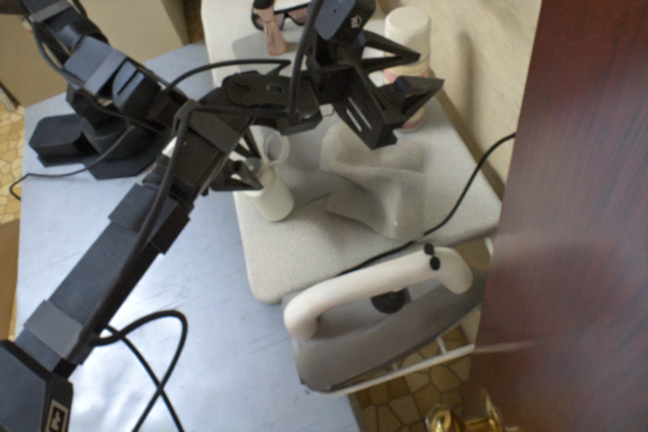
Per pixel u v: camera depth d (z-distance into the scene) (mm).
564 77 184
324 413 662
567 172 201
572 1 166
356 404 1171
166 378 504
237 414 681
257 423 669
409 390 1346
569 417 271
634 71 143
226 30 1073
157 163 360
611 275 186
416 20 673
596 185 181
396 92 461
